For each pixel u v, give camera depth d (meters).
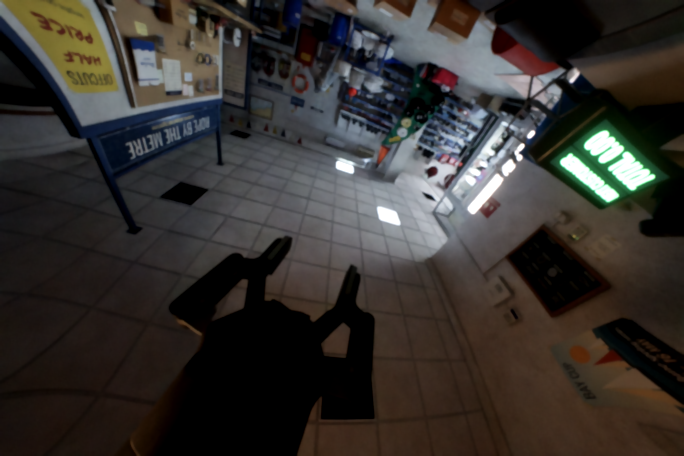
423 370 2.029
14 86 2.022
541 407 1.413
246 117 6.600
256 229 2.810
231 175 3.637
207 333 0.098
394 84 5.758
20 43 0.901
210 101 2.794
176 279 1.863
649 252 1.086
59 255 1.518
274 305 0.125
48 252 1.496
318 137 7.160
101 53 1.189
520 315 1.890
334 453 1.274
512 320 1.921
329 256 2.922
